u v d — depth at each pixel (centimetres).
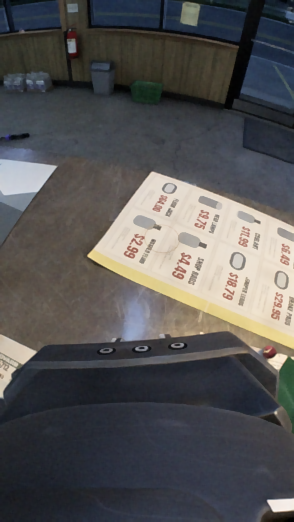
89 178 68.1
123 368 8.9
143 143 250.3
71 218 60.0
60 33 276.1
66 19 258.0
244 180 224.6
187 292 50.0
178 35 243.4
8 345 33.1
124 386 7.4
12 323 45.4
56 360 9.3
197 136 264.0
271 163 245.1
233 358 8.6
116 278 51.6
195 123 281.8
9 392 9.1
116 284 50.9
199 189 66.8
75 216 60.3
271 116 299.8
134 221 59.0
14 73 347.4
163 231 57.6
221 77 275.6
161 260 53.6
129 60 292.9
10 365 31.5
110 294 49.6
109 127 268.1
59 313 47.0
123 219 59.2
